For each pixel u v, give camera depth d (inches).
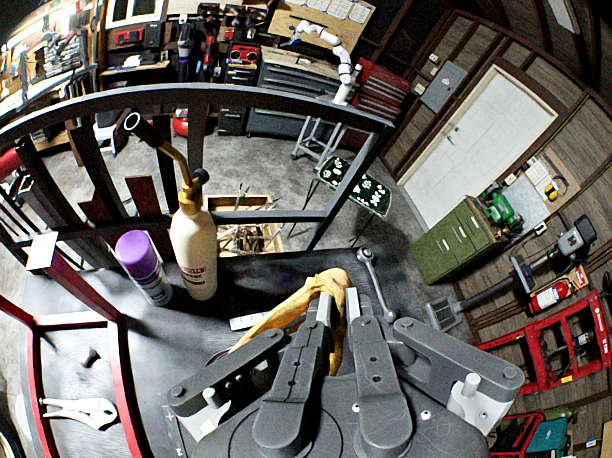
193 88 8.01
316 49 73.86
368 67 71.94
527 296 58.84
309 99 11.04
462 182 83.70
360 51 77.66
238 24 49.42
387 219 94.52
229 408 2.65
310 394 2.35
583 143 31.14
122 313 14.93
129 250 10.75
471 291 84.67
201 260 12.92
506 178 61.99
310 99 11.09
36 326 9.23
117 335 13.22
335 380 2.72
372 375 2.40
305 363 2.80
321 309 4.62
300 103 10.89
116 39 32.76
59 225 10.89
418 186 106.61
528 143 50.21
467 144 77.18
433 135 88.17
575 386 35.87
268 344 3.62
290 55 71.46
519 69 40.76
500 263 71.64
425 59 79.26
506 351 67.81
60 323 10.79
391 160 119.61
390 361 2.56
